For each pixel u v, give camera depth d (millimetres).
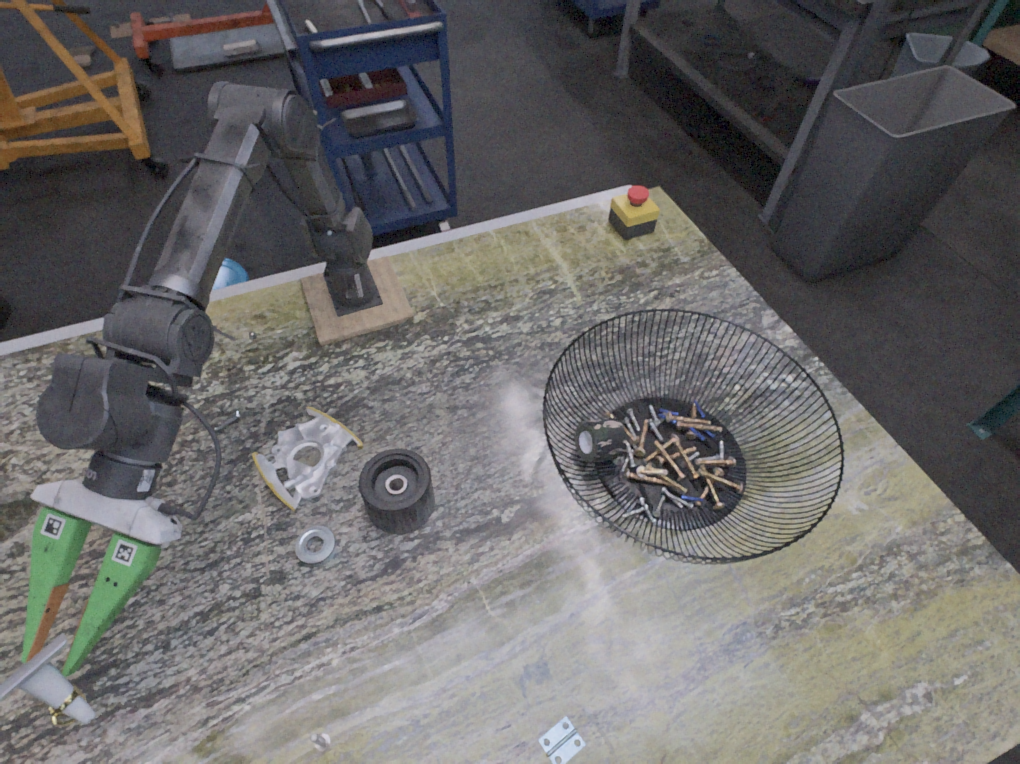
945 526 820
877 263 2435
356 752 652
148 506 538
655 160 2837
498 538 798
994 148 2940
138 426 504
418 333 1010
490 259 1122
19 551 777
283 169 2742
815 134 2193
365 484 761
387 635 724
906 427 1966
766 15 3780
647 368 974
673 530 809
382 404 923
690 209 2622
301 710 675
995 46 3021
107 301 2236
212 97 638
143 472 536
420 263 1112
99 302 2232
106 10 3657
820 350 2156
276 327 1012
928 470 1873
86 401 468
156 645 713
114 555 529
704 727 672
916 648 726
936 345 2179
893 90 2074
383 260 1094
